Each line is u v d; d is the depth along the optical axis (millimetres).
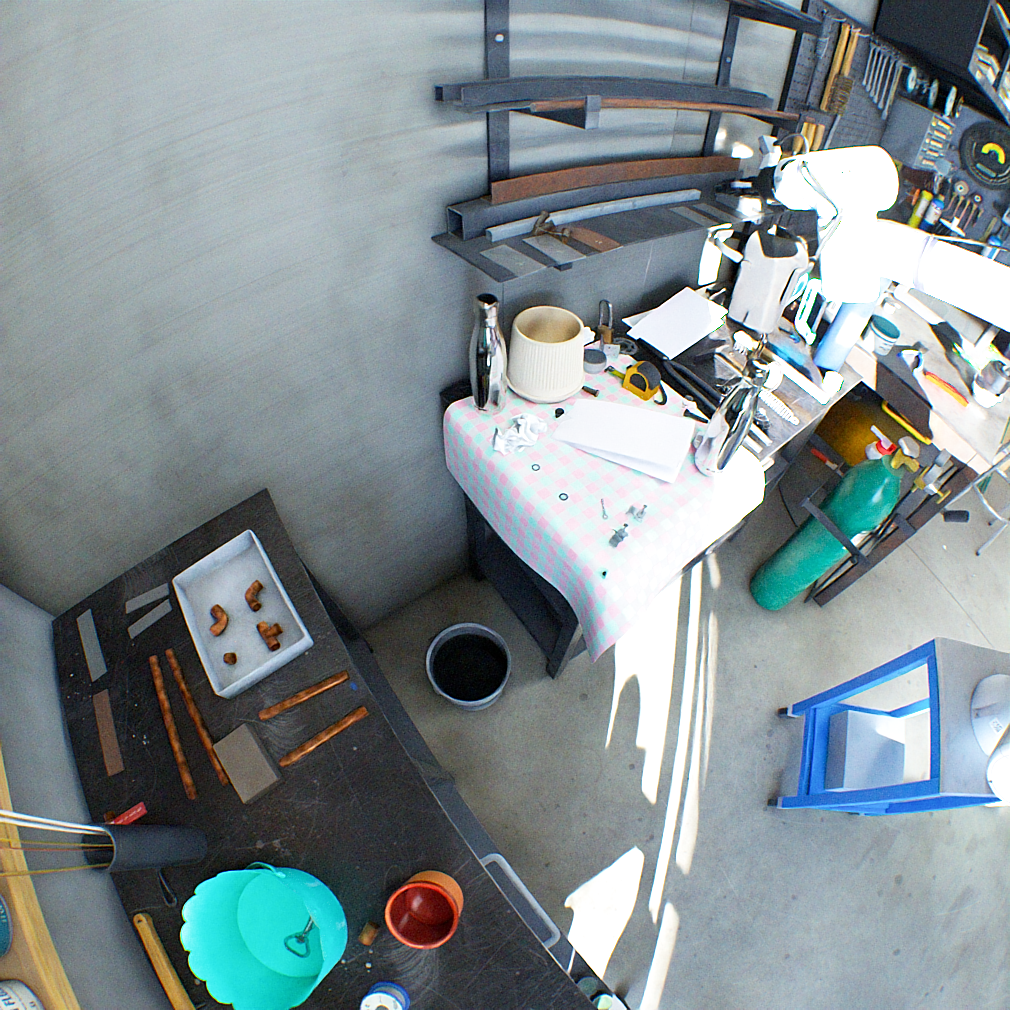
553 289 959
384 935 474
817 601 1637
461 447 961
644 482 843
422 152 579
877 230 525
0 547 571
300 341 720
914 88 886
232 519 819
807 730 1211
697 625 1620
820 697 1200
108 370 539
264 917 474
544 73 550
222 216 494
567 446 890
